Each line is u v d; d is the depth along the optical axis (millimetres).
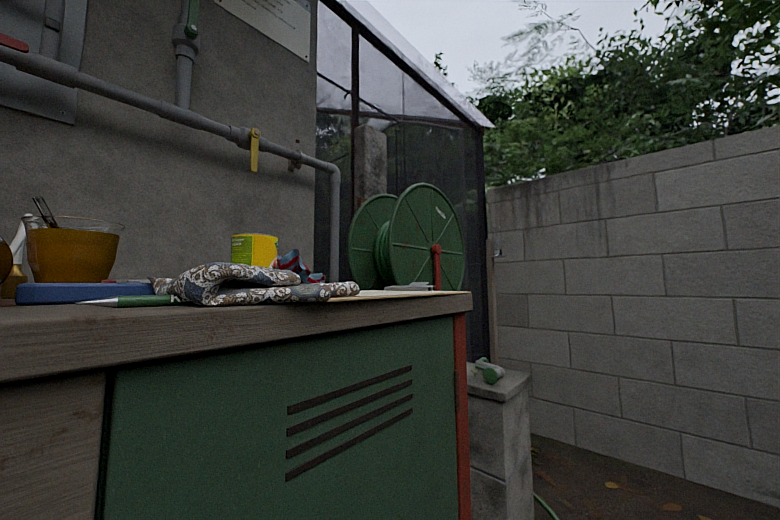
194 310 204
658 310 1411
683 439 1326
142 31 593
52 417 160
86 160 519
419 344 411
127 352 176
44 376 153
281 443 254
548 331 1712
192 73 655
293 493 259
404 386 378
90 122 527
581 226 1642
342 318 298
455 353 480
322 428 285
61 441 162
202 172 655
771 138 1222
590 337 1578
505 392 955
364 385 327
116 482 177
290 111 833
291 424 262
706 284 1314
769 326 1191
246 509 229
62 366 156
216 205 672
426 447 405
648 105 10734
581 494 1227
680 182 1392
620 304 1506
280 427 254
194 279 214
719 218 1302
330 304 288
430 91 1617
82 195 513
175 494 197
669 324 1382
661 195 1433
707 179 1335
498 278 1925
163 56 616
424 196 904
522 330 1806
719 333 1278
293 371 267
